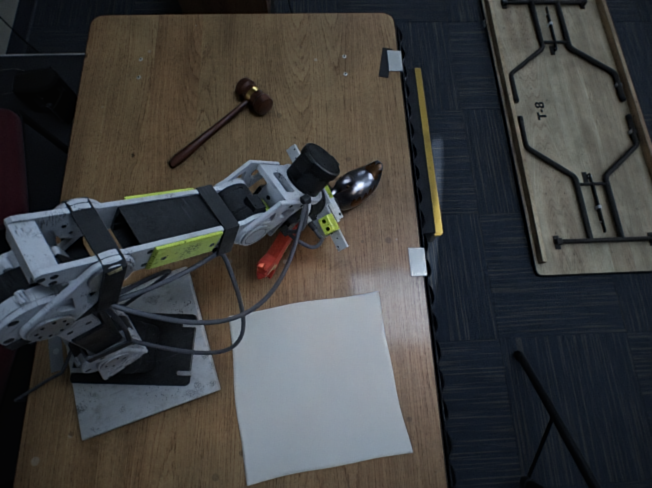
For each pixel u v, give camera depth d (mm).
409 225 844
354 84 944
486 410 1715
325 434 718
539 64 2252
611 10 2419
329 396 737
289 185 546
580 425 1711
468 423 1697
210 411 723
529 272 1906
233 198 503
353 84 944
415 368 758
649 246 1948
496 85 2216
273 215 512
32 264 326
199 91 922
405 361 761
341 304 788
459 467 1646
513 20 2340
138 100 909
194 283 790
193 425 715
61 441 699
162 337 732
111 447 699
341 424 724
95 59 938
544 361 1785
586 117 2158
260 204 504
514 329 1823
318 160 536
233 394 733
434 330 784
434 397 744
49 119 1717
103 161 861
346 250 822
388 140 903
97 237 367
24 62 1799
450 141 2103
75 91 1763
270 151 883
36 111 1713
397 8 2358
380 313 785
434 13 2358
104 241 368
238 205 500
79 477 684
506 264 1914
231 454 703
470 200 2006
